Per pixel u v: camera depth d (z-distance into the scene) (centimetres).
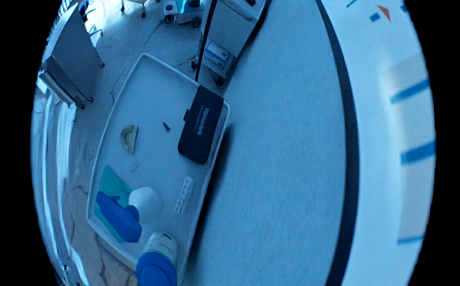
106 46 83.9
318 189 10.3
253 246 15.9
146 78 36.3
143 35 109.3
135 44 104.3
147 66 36.7
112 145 29.0
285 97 21.3
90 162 71.5
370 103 5.2
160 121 37.4
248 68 62.5
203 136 36.3
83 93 56.6
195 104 36.4
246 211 21.0
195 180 40.0
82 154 65.8
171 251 26.4
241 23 75.2
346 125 7.4
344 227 5.4
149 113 36.0
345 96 7.9
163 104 38.3
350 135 6.8
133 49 103.1
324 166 10.4
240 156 32.3
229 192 30.9
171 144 38.2
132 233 13.2
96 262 53.5
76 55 31.0
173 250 28.0
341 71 8.6
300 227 10.6
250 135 30.9
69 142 53.7
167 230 33.9
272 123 23.0
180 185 37.8
